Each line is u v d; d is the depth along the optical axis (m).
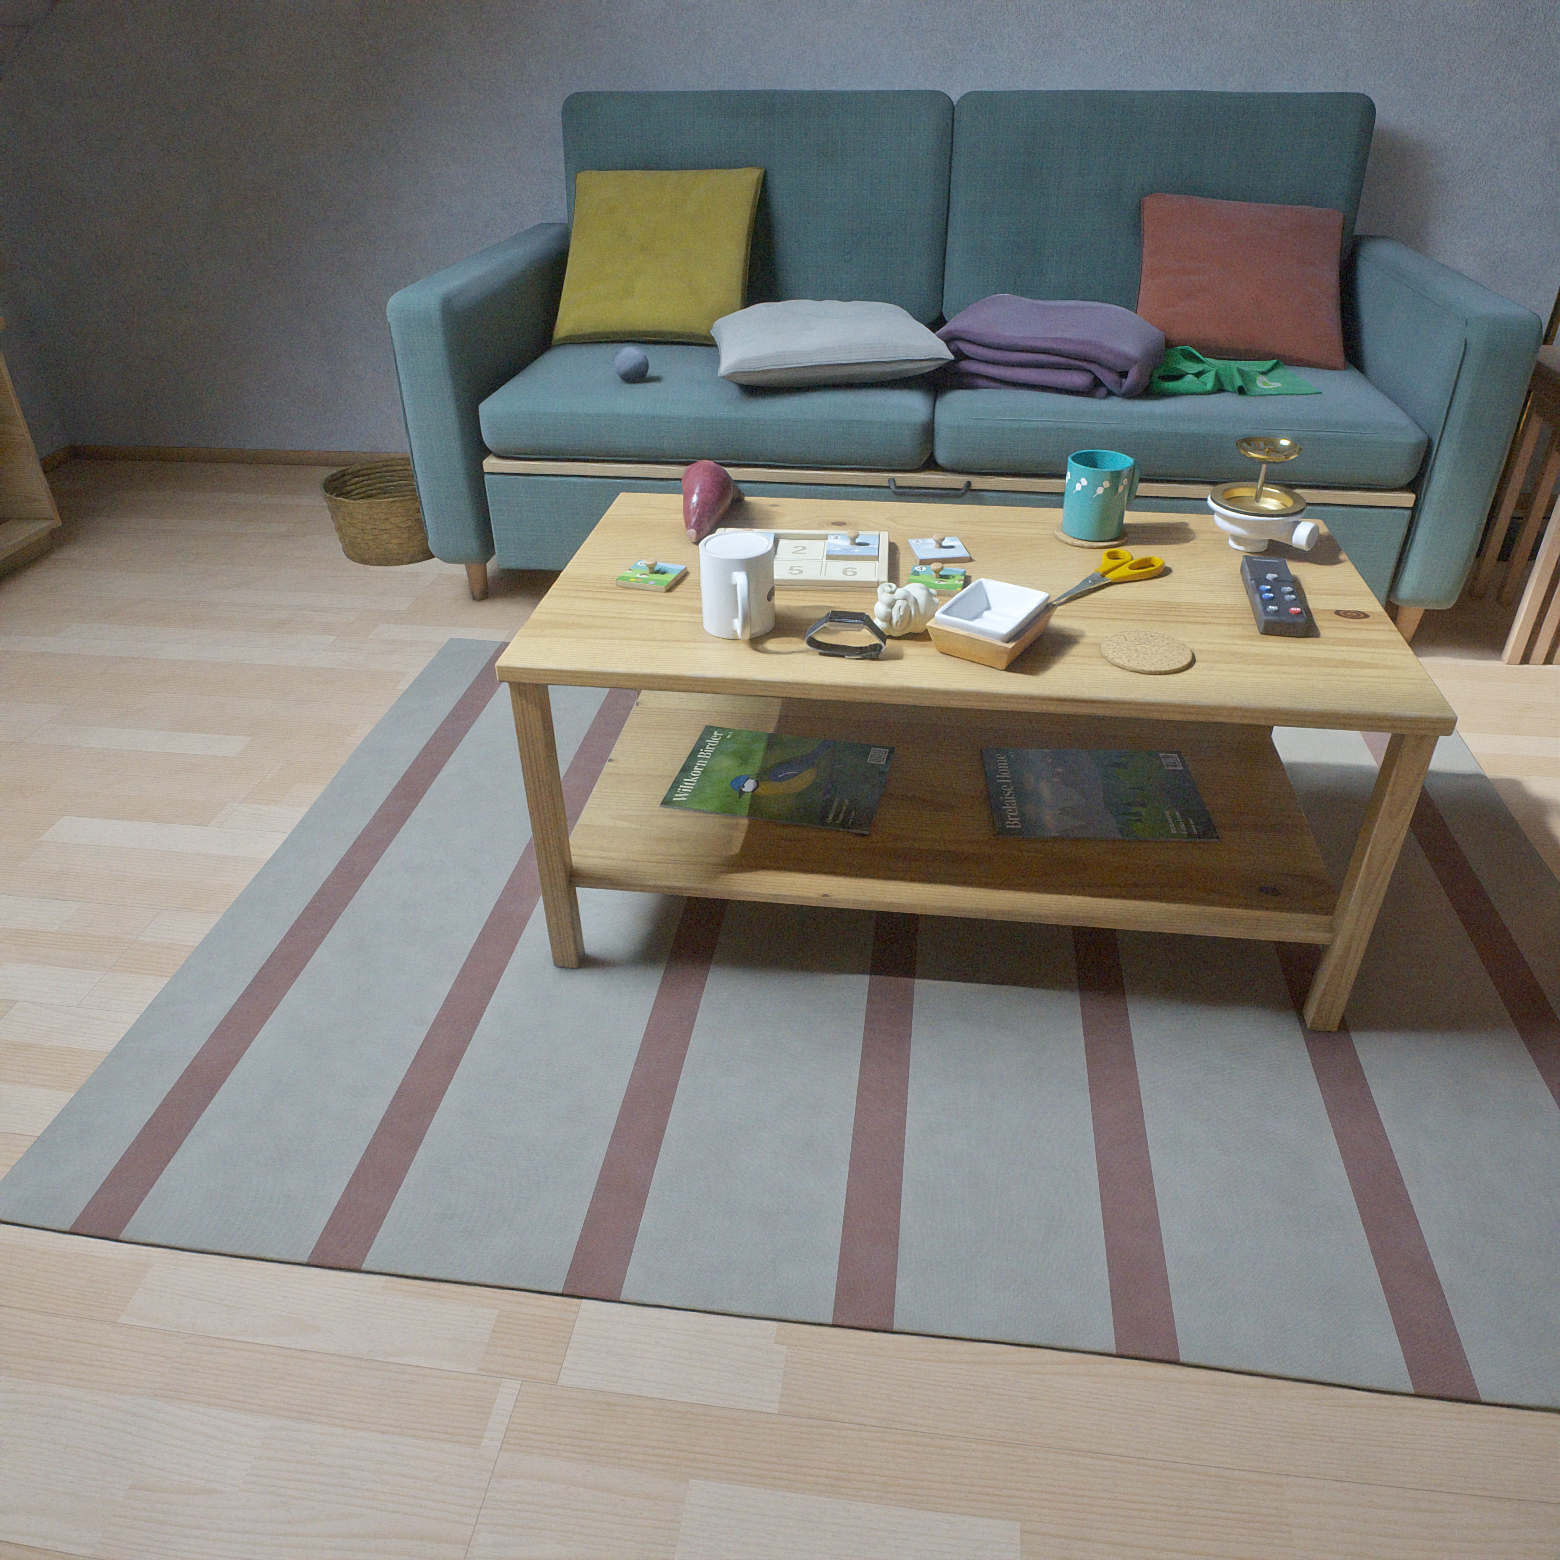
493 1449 0.989
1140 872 1.413
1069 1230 1.158
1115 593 1.373
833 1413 1.014
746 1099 1.304
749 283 2.586
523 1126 1.276
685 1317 1.091
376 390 3.074
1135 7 2.396
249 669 2.197
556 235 2.619
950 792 1.562
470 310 2.134
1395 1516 0.934
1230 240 2.305
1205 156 2.359
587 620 1.326
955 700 1.191
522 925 1.557
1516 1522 0.927
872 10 2.462
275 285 2.954
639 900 1.600
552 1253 1.143
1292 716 1.150
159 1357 1.059
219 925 1.563
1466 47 2.354
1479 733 1.959
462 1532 0.934
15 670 2.206
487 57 2.607
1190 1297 1.095
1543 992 1.430
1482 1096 1.294
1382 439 1.961
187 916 1.589
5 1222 1.180
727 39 2.527
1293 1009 1.411
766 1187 1.205
